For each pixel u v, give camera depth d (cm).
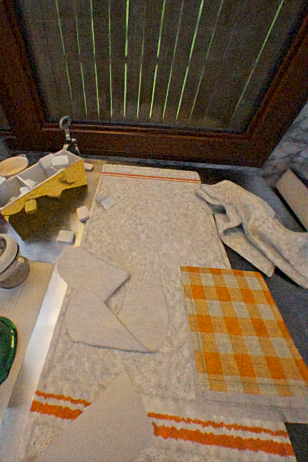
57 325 26.8
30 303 29.2
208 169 59.2
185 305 28.9
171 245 37.5
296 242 32.9
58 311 28.5
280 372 22.7
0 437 18.7
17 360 23.8
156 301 29.3
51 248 37.1
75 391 21.5
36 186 35.3
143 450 18.1
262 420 19.6
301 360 23.5
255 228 37.4
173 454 17.9
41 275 32.8
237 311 28.0
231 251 36.8
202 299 29.4
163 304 29.0
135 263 34.5
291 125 47.7
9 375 22.6
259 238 37.6
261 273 33.3
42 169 43.1
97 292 29.5
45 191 37.4
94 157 63.9
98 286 30.2
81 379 22.3
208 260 35.0
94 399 21.0
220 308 28.4
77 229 40.8
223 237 38.0
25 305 29.0
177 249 36.8
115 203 46.6
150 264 34.4
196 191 47.5
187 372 22.9
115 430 18.8
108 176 55.2
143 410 19.9
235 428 19.2
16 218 33.9
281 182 57.3
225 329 26.2
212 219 42.8
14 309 28.5
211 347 24.6
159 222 42.1
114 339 24.6
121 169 58.0
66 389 21.6
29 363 23.6
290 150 52.8
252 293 30.3
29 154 66.4
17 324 26.9
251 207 41.1
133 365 23.5
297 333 26.2
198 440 18.6
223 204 40.3
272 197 49.3
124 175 55.6
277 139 50.8
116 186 51.7
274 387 21.5
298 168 50.7
